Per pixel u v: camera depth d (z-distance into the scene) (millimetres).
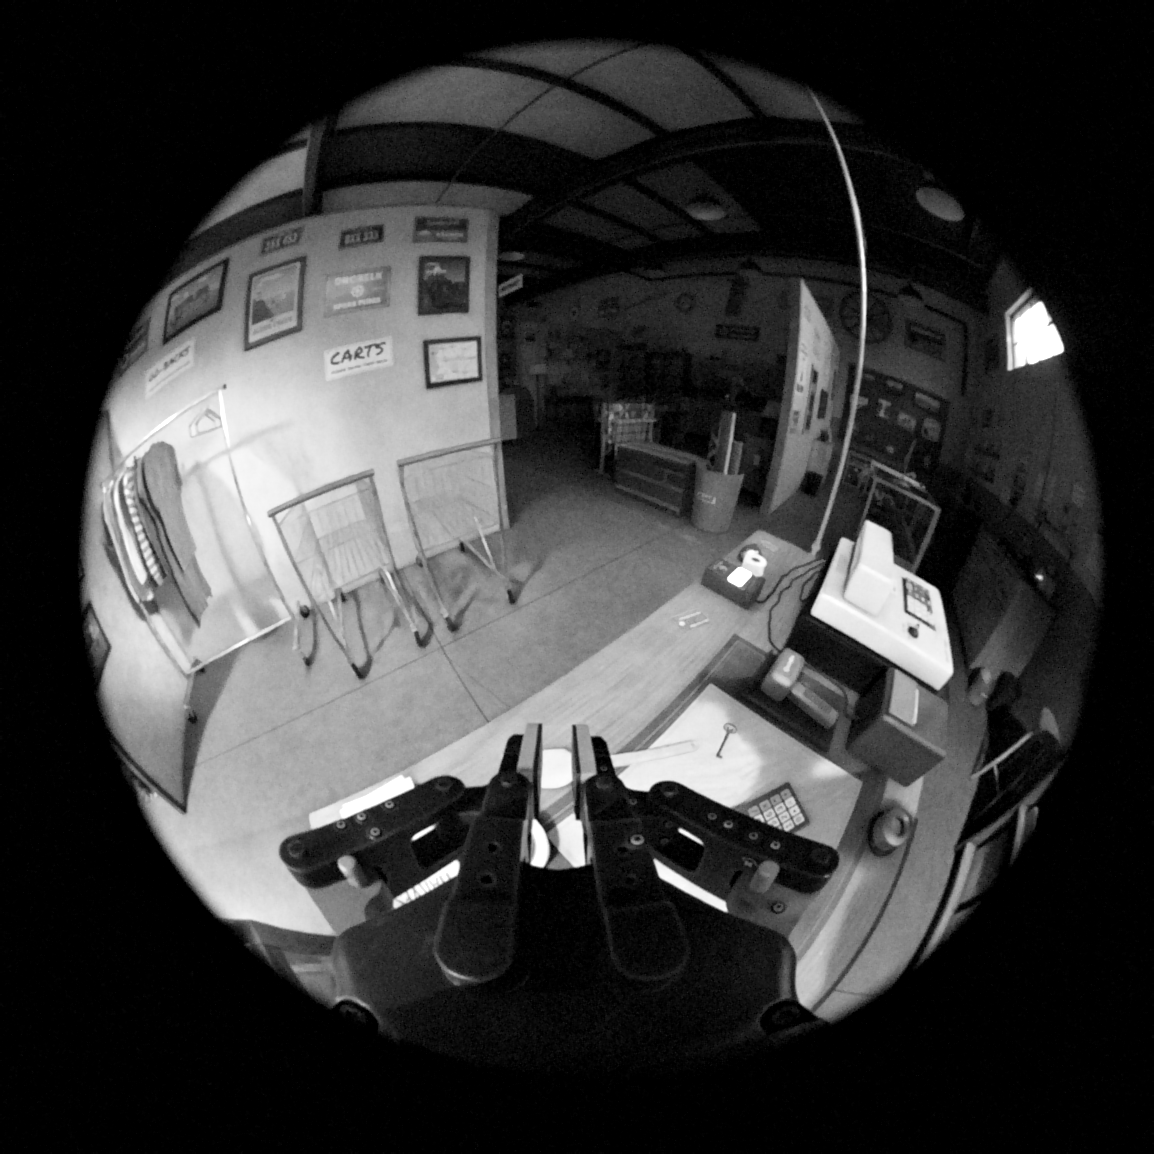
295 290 758
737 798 359
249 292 504
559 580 2099
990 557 1113
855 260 2184
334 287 945
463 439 2103
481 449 2240
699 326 5913
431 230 1110
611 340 7445
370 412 1547
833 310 3572
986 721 690
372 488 1107
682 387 6691
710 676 567
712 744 445
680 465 2737
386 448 1732
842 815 285
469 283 1513
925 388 2843
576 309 8273
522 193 2487
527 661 1521
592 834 53
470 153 1321
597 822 57
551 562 2278
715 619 705
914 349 2665
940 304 1659
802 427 3074
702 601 760
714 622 696
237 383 776
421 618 1730
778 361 3395
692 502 3064
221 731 699
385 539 1251
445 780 69
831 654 517
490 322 1787
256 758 713
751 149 837
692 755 431
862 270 420
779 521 3034
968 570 1506
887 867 165
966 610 1365
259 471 1127
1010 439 1026
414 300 1360
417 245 1129
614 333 7389
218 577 1045
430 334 1564
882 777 314
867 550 500
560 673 1468
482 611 1817
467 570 2168
